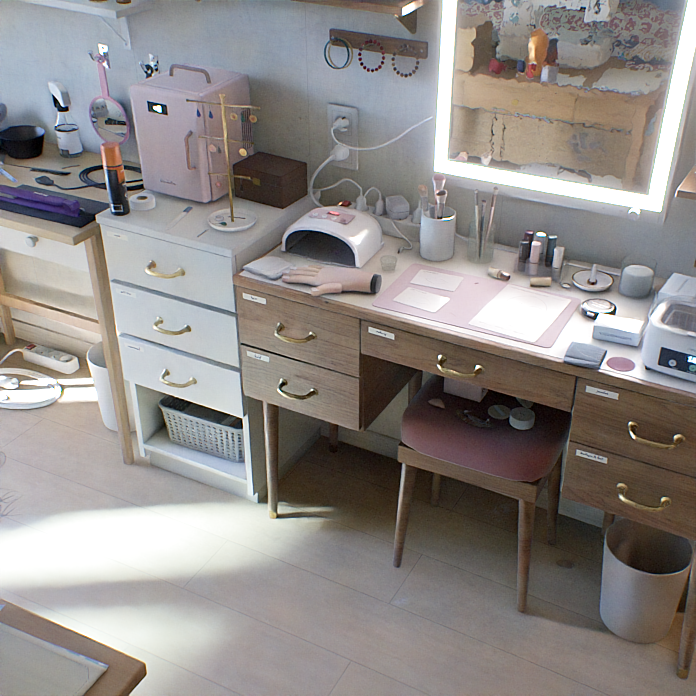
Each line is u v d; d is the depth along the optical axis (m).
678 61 1.943
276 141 2.525
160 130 2.351
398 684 2.172
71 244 2.364
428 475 2.787
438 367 1.996
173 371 2.510
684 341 1.790
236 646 2.260
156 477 2.776
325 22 2.300
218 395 2.473
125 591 2.406
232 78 2.405
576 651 2.258
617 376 1.847
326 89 2.382
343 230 2.210
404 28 2.214
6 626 1.342
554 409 2.268
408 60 2.245
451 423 2.219
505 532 2.588
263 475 2.649
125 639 2.281
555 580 2.443
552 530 2.519
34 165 2.736
